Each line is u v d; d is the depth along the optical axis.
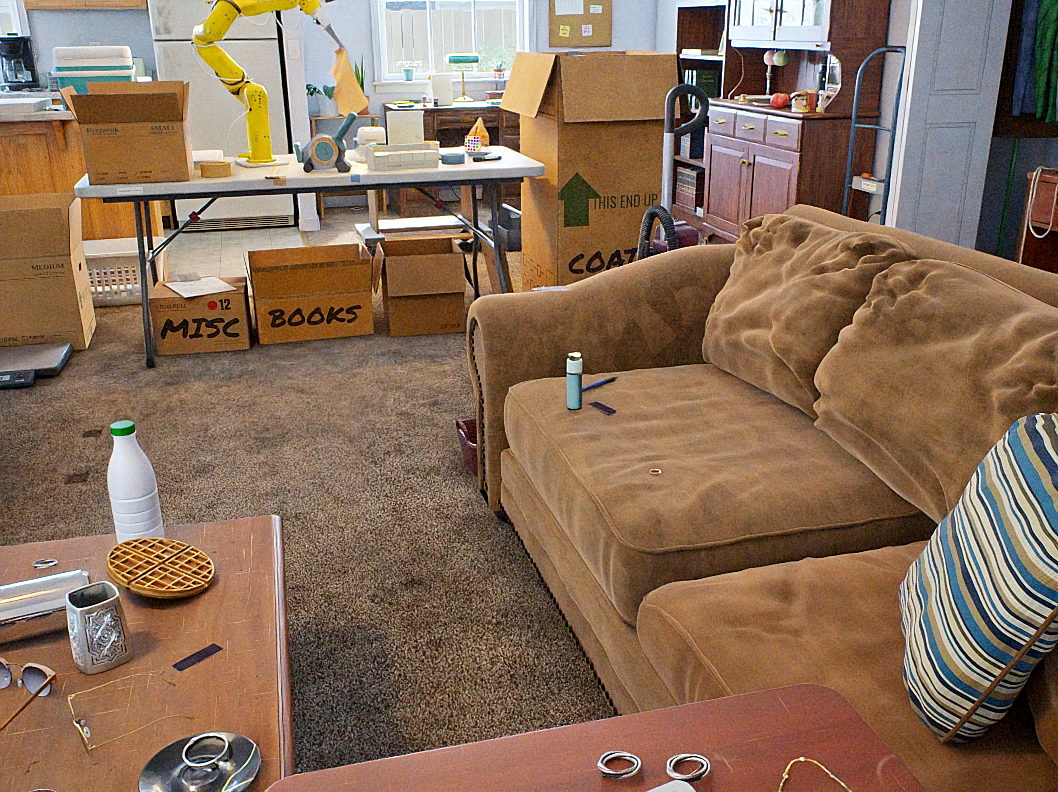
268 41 6.349
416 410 3.575
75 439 3.339
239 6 3.929
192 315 4.143
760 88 6.065
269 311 4.267
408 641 2.231
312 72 7.208
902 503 1.862
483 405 2.651
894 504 1.859
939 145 4.483
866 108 5.128
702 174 6.693
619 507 1.817
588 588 1.941
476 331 2.639
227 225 6.717
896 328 1.837
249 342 4.254
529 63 4.365
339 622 2.306
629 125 4.233
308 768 1.851
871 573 1.620
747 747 0.949
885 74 5.087
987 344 1.674
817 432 2.130
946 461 1.645
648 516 1.775
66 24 6.688
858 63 5.031
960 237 4.655
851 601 1.548
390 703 2.029
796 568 1.663
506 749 0.950
